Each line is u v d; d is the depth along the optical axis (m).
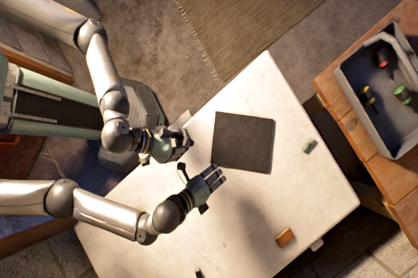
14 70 0.981
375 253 1.018
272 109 0.953
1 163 1.715
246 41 1.815
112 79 0.672
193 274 0.973
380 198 1.079
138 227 0.692
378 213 1.224
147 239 0.690
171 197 0.713
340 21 1.751
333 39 1.753
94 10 1.850
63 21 0.726
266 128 0.944
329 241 1.337
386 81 0.877
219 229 0.965
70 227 1.168
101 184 1.921
